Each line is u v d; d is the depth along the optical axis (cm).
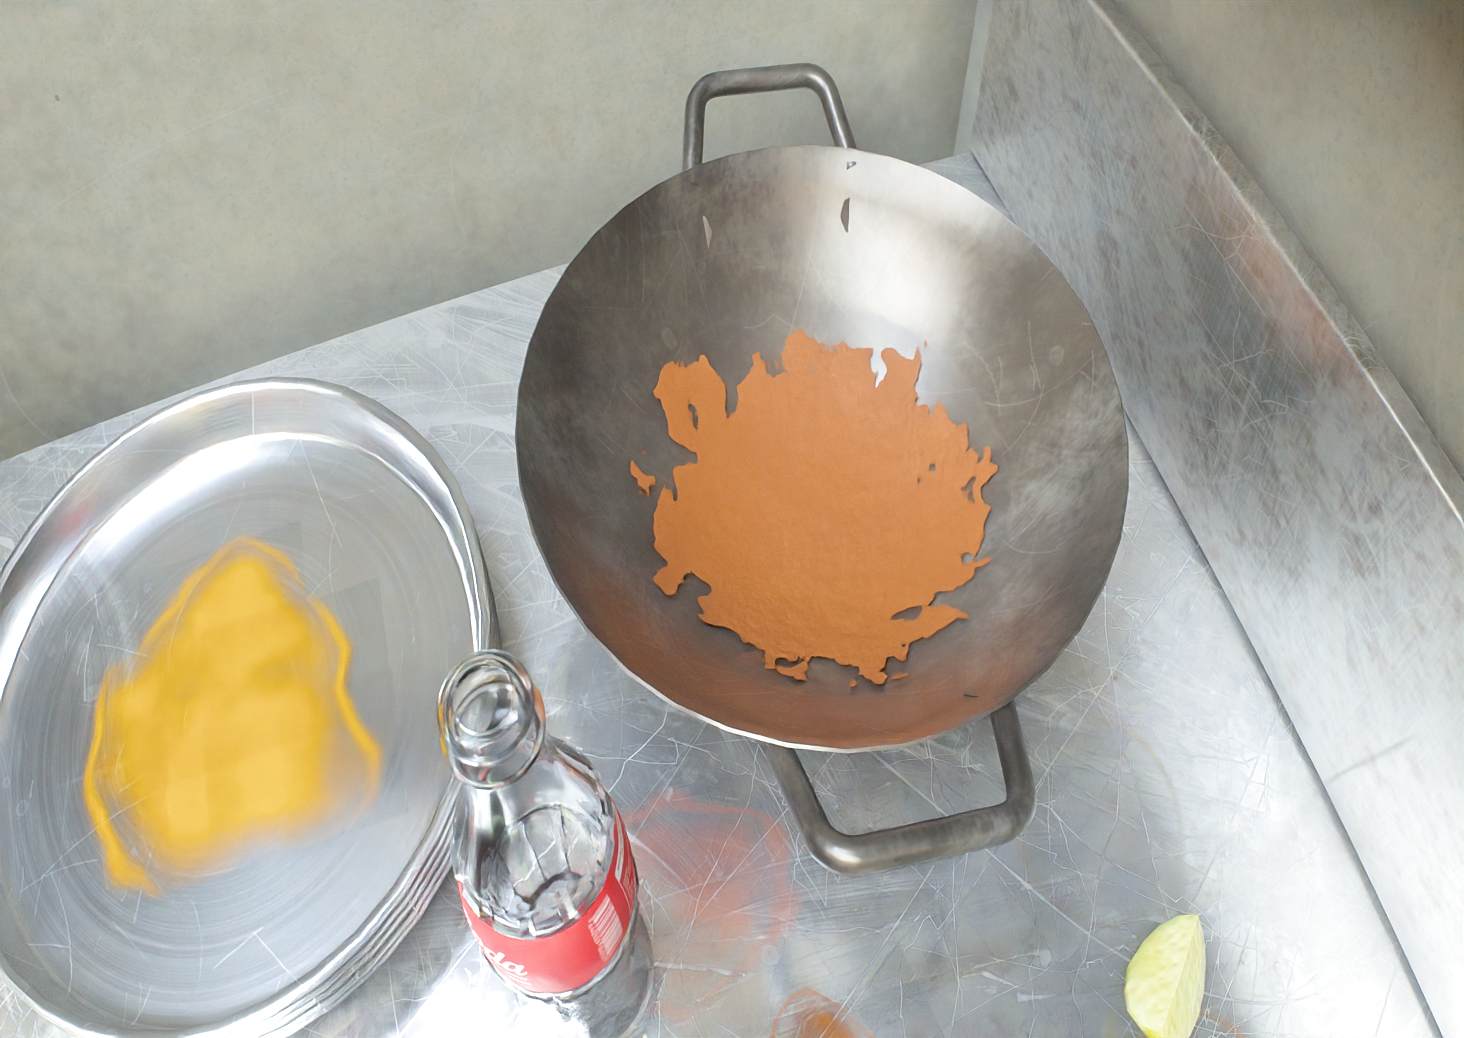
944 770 39.8
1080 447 40.6
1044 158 50.6
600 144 54.4
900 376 47.1
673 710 41.1
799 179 47.3
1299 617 38.7
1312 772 39.4
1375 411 32.6
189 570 41.5
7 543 44.8
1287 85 35.4
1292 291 35.5
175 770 36.8
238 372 50.0
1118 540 36.2
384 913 32.4
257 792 36.5
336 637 39.8
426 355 50.4
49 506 40.4
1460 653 30.6
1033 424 43.0
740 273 47.7
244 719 37.9
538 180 54.5
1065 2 45.5
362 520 42.8
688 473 45.0
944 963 36.1
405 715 38.4
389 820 36.3
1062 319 42.8
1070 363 42.1
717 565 43.1
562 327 42.4
